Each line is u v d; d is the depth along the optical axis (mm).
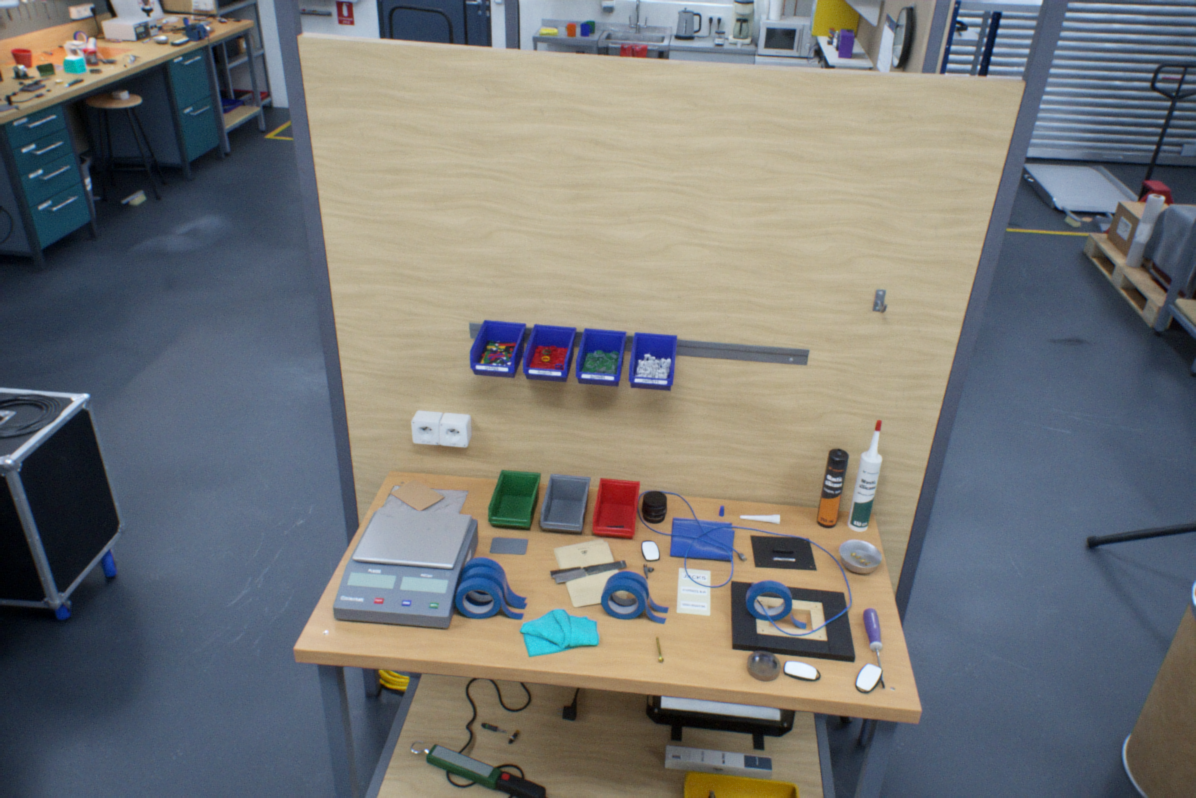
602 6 8419
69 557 3195
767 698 1966
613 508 2462
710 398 2397
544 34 8160
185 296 5490
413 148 2143
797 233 2162
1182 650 2686
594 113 2068
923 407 2358
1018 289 6128
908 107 2008
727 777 2543
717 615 2144
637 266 2235
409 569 2116
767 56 8044
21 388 4554
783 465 2479
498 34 8612
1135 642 3422
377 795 2515
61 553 3152
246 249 6125
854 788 2835
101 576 3475
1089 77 8329
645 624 2109
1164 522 4045
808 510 2500
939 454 2421
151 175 6747
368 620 2071
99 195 6821
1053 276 6339
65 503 3149
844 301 2235
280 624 3301
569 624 2066
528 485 2471
